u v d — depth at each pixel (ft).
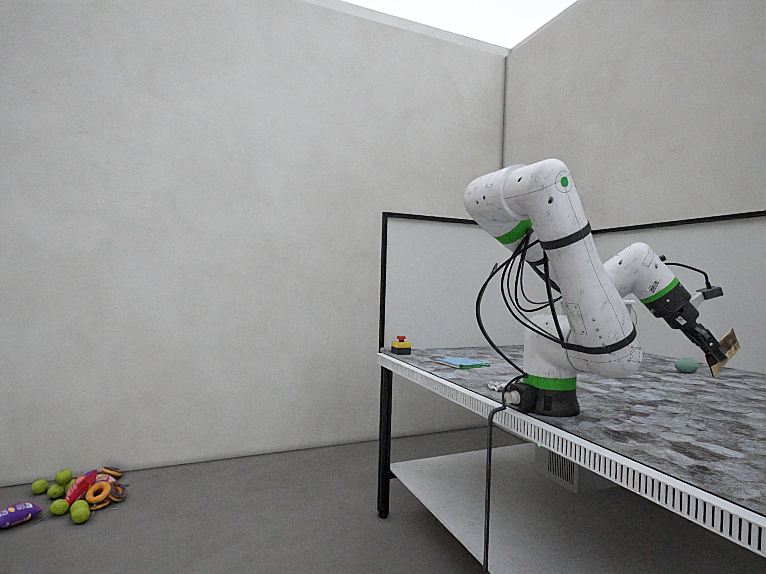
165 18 8.122
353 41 9.538
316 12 9.209
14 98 7.290
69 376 7.687
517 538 4.940
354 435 9.782
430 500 5.745
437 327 7.178
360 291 9.749
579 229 2.927
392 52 9.900
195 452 8.514
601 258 8.120
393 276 6.851
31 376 7.476
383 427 6.662
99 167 7.780
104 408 7.904
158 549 5.804
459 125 10.629
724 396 4.478
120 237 7.933
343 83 9.475
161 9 8.093
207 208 8.485
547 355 3.627
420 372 5.297
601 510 5.608
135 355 8.074
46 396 7.565
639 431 3.319
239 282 8.749
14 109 7.294
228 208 8.633
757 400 4.352
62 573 5.292
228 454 8.752
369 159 9.752
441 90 10.412
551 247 3.015
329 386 9.528
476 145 10.832
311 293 9.321
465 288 7.367
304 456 8.962
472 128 10.775
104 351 7.882
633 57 7.799
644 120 7.583
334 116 9.417
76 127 7.633
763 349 5.760
